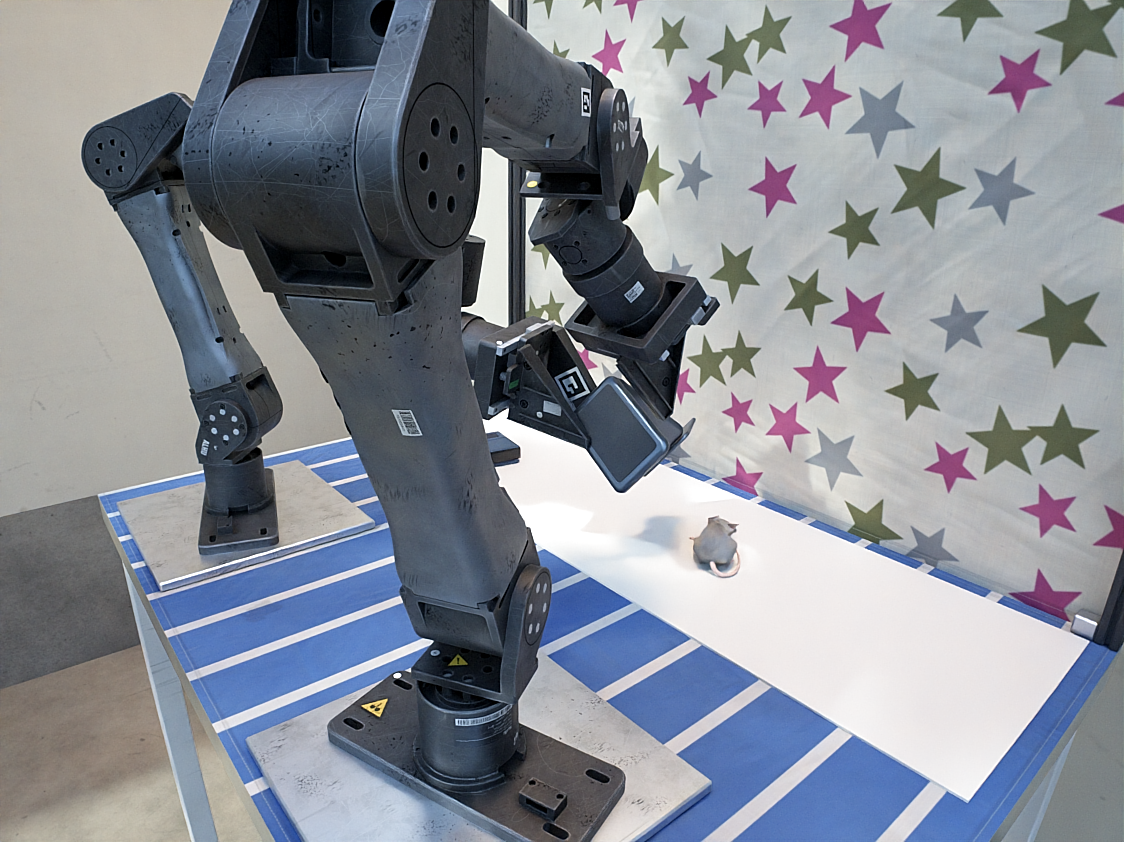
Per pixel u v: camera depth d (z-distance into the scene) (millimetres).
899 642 593
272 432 2046
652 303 555
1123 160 524
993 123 591
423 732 428
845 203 711
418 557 373
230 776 482
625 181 490
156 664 892
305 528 751
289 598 645
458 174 262
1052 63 546
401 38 224
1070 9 527
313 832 402
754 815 431
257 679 540
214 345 697
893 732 494
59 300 1623
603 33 906
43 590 1752
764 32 737
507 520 387
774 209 774
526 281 1131
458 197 258
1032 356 606
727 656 576
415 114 224
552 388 626
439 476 325
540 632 435
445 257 256
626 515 811
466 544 358
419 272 295
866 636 601
